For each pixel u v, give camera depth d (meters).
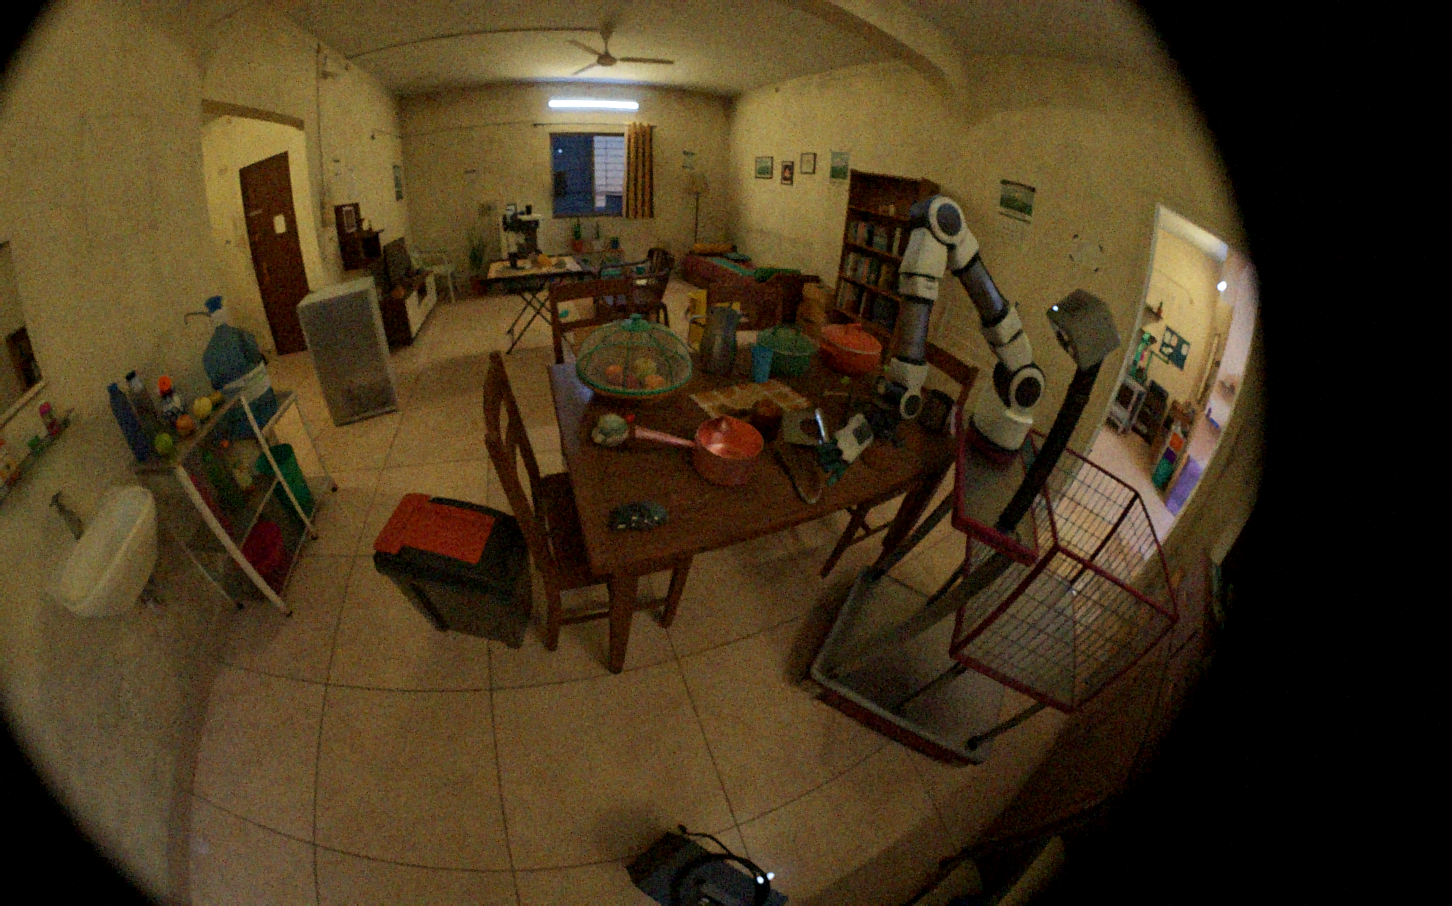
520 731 0.855
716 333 1.103
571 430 0.922
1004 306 0.478
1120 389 1.693
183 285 0.944
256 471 1.426
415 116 3.790
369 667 0.974
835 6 1.028
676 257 5.470
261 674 0.822
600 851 0.523
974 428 0.614
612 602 0.781
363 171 2.867
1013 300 1.500
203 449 1.062
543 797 0.671
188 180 0.847
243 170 2.375
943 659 0.717
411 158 4.068
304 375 2.968
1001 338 0.493
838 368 1.147
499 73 3.394
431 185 4.315
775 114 3.533
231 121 2.056
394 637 1.096
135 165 0.521
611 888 0.415
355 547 1.434
